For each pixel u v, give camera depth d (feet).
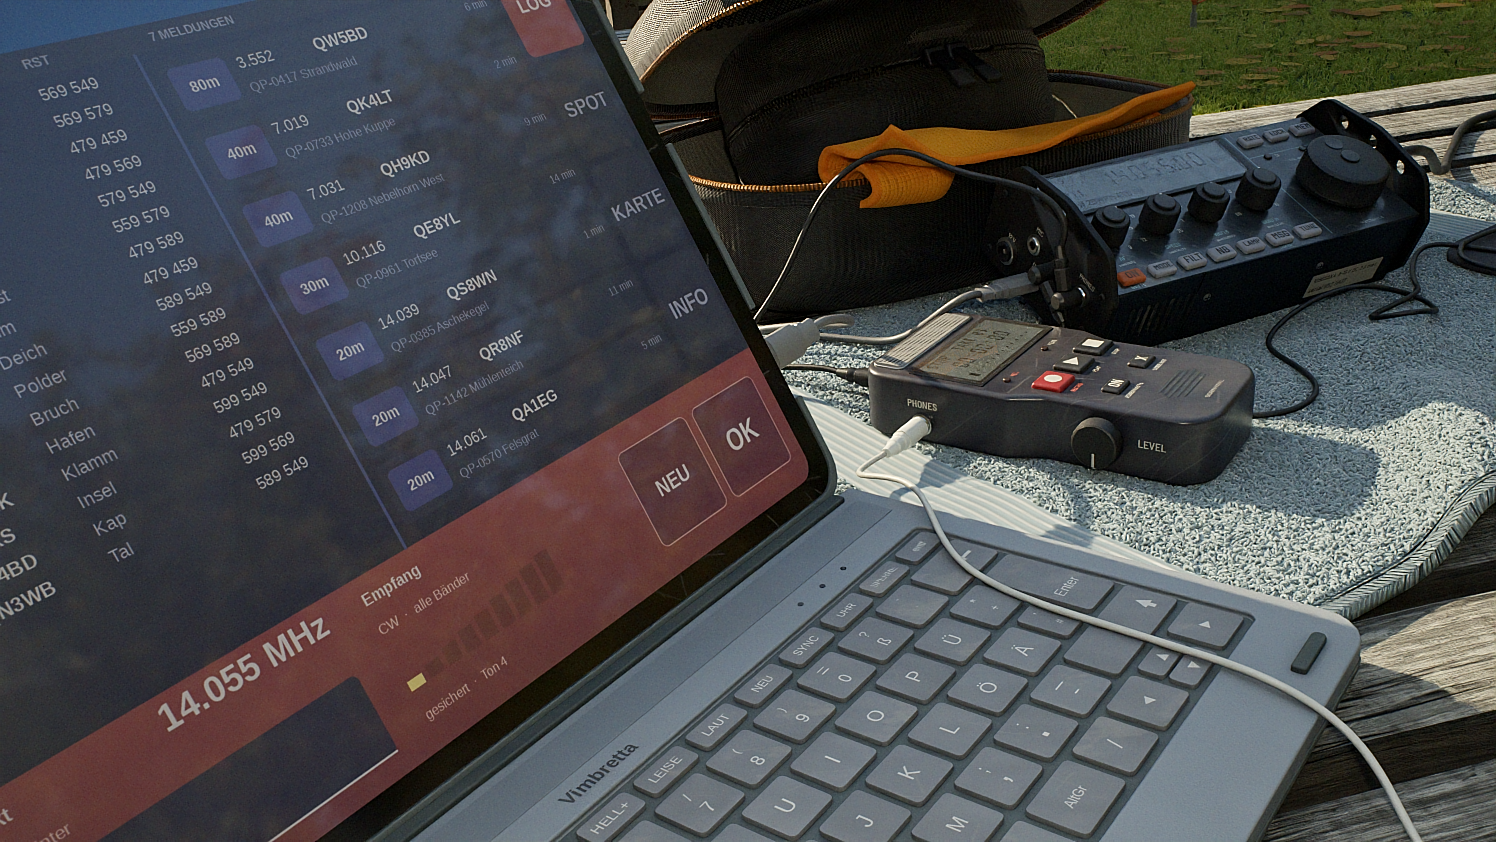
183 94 1.117
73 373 1.003
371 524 1.126
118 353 1.028
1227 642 1.199
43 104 1.040
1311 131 2.034
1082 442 1.516
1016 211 1.855
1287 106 3.068
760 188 1.953
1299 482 1.489
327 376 1.135
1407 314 1.798
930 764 1.089
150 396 1.035
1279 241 1.836
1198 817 1.008
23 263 1.000
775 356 1.497
